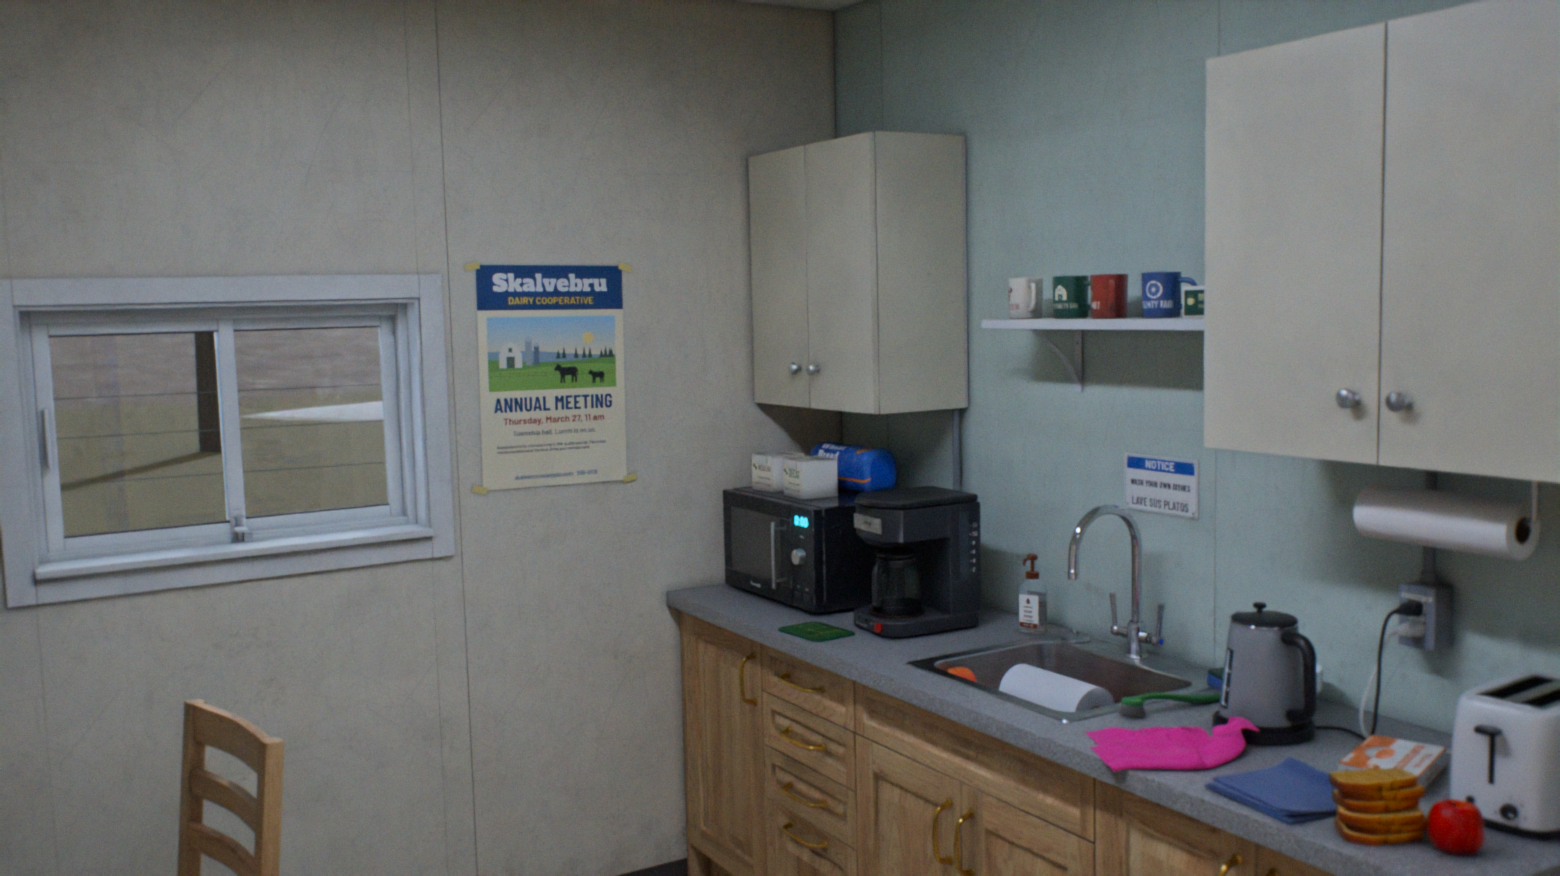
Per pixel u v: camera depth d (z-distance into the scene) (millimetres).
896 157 3465
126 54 3116
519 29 3581
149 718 3244
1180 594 3046
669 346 3871
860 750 3161
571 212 3692
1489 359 2062
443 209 3514
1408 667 2567
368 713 3510
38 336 3148
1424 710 2544
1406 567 2555
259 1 3252
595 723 3839
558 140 3658
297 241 3336
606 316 3762
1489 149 2039
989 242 3526
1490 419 2068
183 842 2774
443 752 3620
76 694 3160
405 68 3438
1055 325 3040
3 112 3001
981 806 2783
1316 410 2335
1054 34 3264
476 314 3578
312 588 3415
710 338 3936
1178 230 2976
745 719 3650
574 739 3810
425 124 3474
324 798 3468
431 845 3621
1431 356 2144
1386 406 2187
